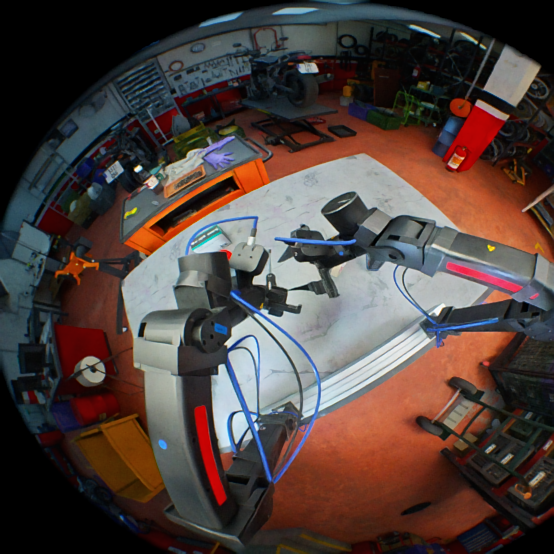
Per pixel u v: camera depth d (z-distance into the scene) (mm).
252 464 173
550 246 1714
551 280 118
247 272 247
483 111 846
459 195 1797
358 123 2206
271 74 985
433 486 975
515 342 1158
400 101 2848
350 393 479
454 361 1344
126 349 1205
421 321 527
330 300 583
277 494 974
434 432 968
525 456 426
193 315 134
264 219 654
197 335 129
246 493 104
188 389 110
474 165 2040
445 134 1597
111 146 1230
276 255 618
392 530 710
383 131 2145
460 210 1730
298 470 1084
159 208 572
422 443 1155
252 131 2139
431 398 1268
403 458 1117
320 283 334
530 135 1281
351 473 1080
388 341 527
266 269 605
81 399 627
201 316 145
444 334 408
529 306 183
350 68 2140
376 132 2122
